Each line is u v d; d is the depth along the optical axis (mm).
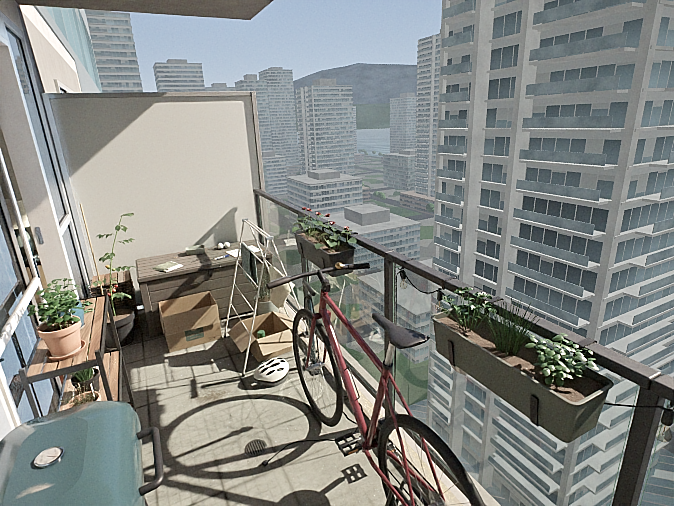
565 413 1046
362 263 2136
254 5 3273
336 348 2000
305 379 2626
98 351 1558
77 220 3481
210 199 3962
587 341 1170
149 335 3476
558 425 1079
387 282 2067
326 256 2264
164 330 3259
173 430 2383
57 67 4466
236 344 3034
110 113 3398
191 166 3801
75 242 3447
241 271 3650
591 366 1086
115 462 934
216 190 3965
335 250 2325
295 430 2343
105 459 933
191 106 3665
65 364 1551
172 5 3178
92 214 3536
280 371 2756
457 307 1415
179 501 1932
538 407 1126
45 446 962
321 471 2064
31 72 3019
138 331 3551
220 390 2722
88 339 1727
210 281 3543
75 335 1600
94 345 1678
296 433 2321
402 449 1476
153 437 1089
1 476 891
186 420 2459
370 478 2012
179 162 3744
